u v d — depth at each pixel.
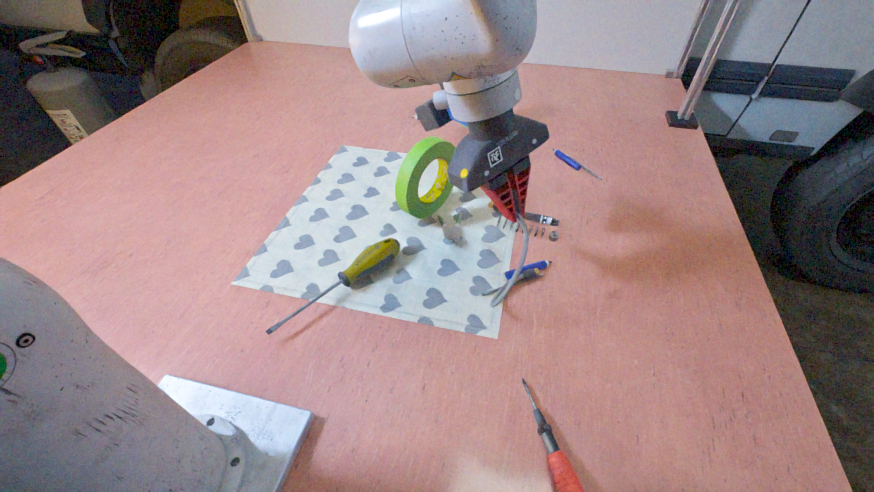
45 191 0.727
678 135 0.855
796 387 0.458
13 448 0.202
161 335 0.511
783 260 1.617
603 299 0.548
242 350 0.496
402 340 0.504
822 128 1.160
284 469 0.387
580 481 0.392
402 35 0.275
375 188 0.726
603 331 0.512
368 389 0.459
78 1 1.442
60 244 0.630
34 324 0.193
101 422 0.242
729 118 1.202
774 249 1.661
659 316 0.528
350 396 0.453
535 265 0.576
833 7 0.954
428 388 0.460
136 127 0.892
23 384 0.193
